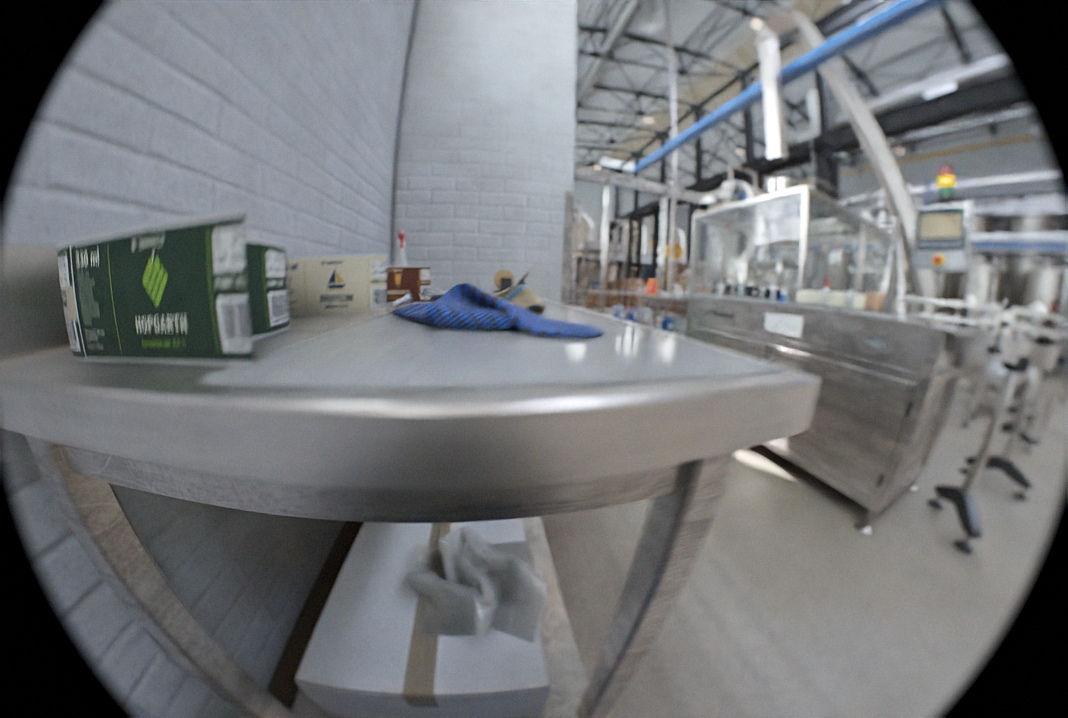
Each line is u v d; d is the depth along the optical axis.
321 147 0.634
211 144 0.294
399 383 0.114
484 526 0.624
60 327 0.102
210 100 0.264
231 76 0.286
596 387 0.124
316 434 0.090
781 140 2.168
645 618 0.209
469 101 1.278
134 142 0.170
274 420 0.086
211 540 0.296
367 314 0.348
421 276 0.580
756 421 0.132
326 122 0.628
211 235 0.098
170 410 0.075
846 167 12.537
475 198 1.408
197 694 0.158
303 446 0.090
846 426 0.936
